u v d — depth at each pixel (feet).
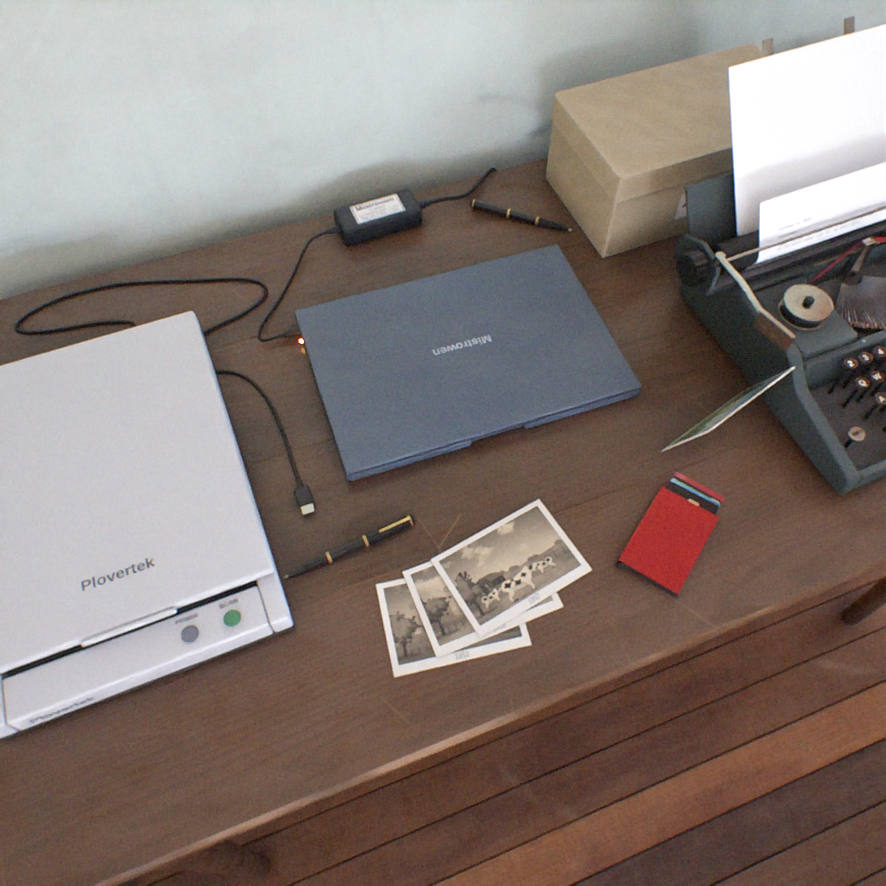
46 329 2.926
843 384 2.736
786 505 2.561
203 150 2.998
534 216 3.234
